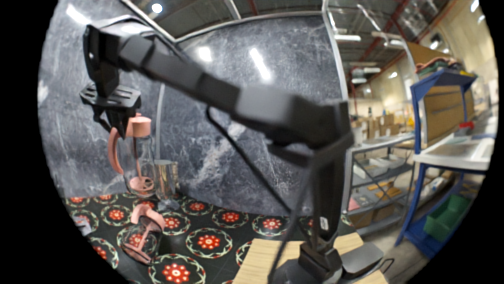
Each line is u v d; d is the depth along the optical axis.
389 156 0.914
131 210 0.201
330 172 0.137
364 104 10.558
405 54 5.954
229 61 0.676
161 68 0.084
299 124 0.088
